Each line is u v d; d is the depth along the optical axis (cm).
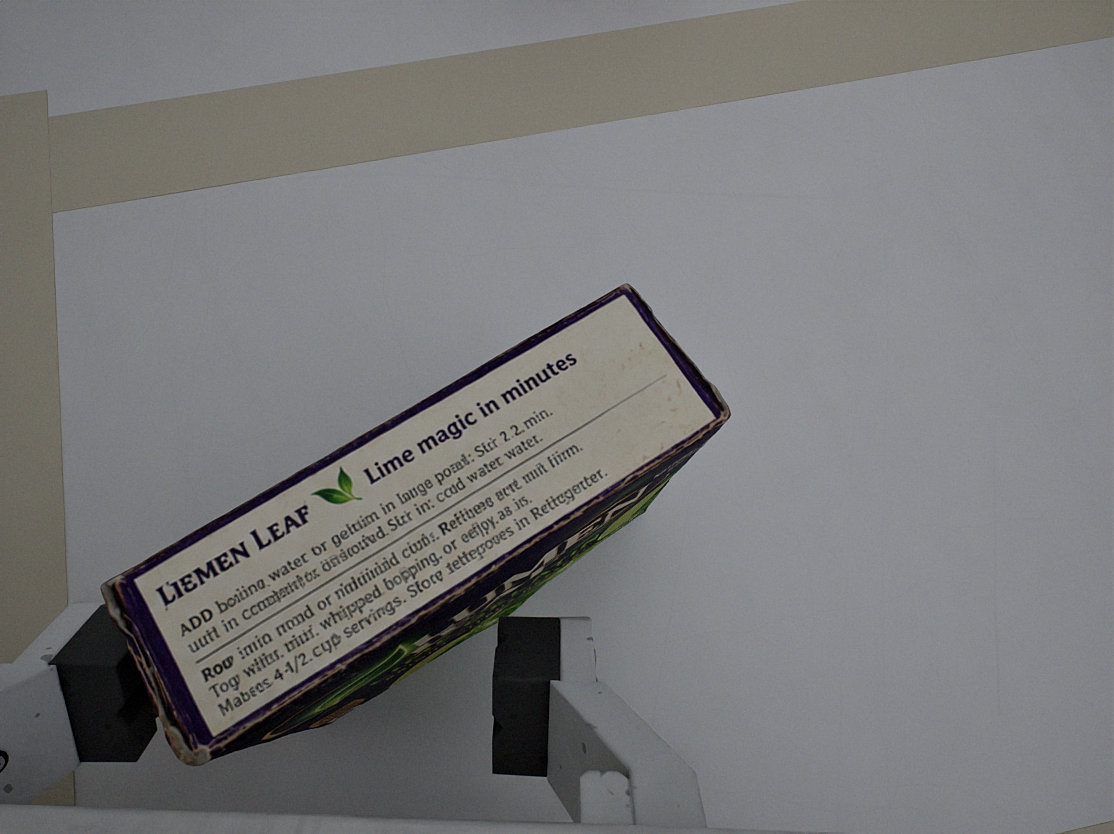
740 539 18.4
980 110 22.2
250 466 18.5
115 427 18.7
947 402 19.6
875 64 22.5
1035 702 17.5
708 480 18.8
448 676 17.3
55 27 22.0
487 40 22.3
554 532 11.1
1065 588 18.3
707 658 17.6
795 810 16.7
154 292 19.7
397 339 19.6
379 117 21.4
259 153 21.0
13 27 21.9
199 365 19.2
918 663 17.7
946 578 18.3
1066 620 18.1
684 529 18.4
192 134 21.1
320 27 22.3
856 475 18.9
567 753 10.9
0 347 19.1
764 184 21.2
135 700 11.9
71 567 17.7
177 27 22.1
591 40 22.4
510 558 10.9
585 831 7.8
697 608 17.9
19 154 20.7
